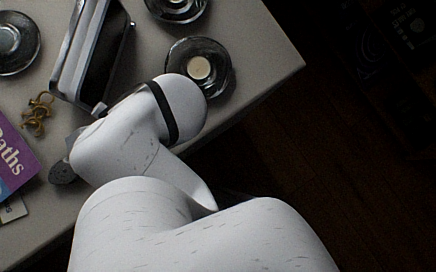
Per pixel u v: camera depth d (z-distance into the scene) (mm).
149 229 283
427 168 1792
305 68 1790
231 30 833
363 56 1640
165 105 510
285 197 1744
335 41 1724
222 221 256
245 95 825
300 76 1786
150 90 517
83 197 791
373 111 1795
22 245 777
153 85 511
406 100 1695
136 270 242
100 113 580
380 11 1362
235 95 824
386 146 1787
